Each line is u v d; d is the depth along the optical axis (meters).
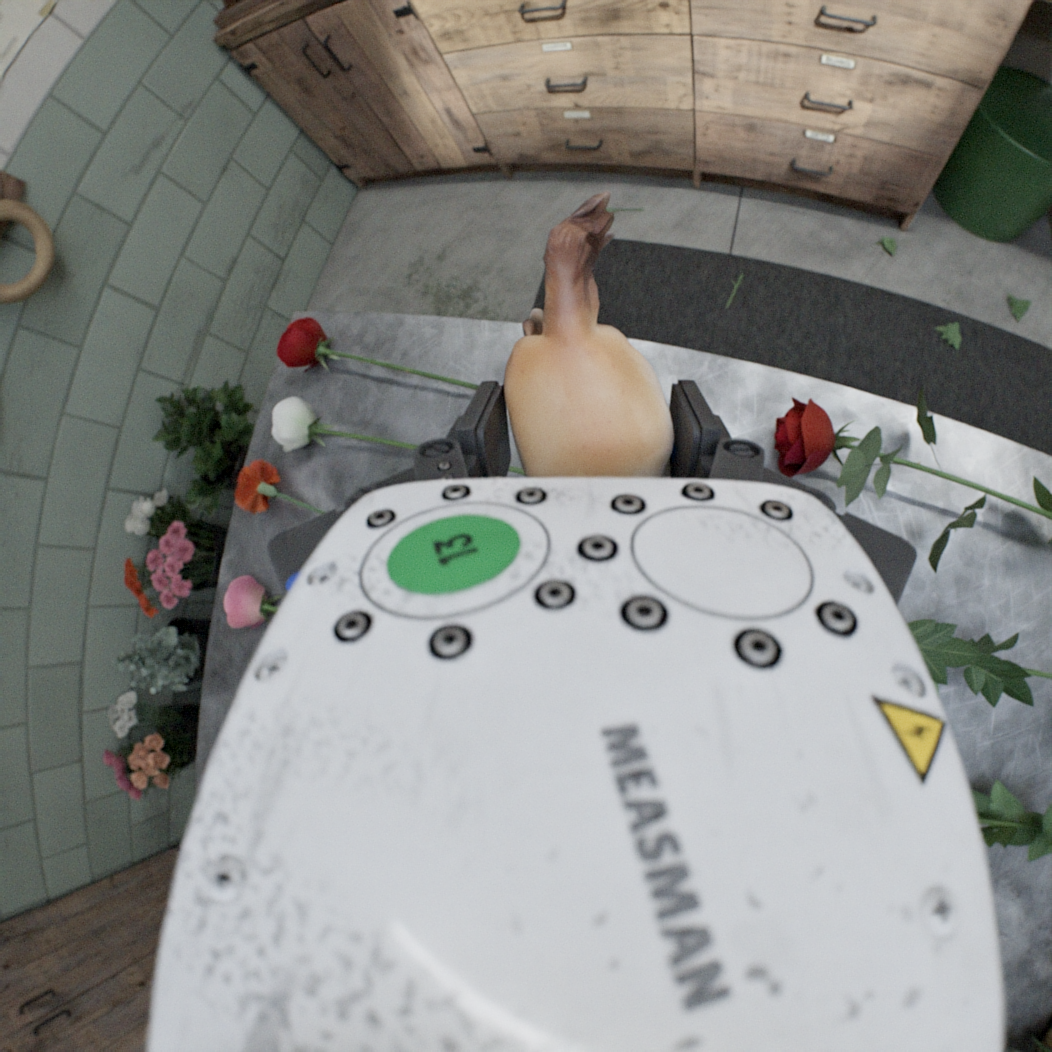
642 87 0.937
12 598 0.916
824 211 1.175
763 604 0.057
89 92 0.650
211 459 1.192
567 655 0.052
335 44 0.904
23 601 0.950
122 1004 0.810
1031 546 0.307
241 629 0.541
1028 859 0.255
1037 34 0.531
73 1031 0.637
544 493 0.082
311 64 0.949
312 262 1.647
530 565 0.065
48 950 0.820
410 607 0.060
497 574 0.064
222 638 0.552
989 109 0.799
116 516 1.211
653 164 1.225
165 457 1.337
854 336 1.143
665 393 0.412
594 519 0.074
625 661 0.051
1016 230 0.915
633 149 1.183
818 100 0.791
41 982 0.709
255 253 1.393
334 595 0.065
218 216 1.199
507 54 0.912
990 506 0.322
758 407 0.388
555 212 1.430
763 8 0.608
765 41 0.692
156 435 1.160
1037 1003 0.240
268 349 1.611
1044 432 0.957
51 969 0.769
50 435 0.944
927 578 0.337
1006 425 0.997
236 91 1.023
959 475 0.332
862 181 0.979
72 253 0.829
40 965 0.756
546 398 0.132
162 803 1.532
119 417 1.138
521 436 0.141
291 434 0.483
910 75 0.611
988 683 0.281
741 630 0.053
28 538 0.942
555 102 1.062
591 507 0.078
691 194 1.300
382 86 1.075
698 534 0.070
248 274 1.403
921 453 0.344
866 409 0.360
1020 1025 0.241
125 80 0.714
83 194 0.783
